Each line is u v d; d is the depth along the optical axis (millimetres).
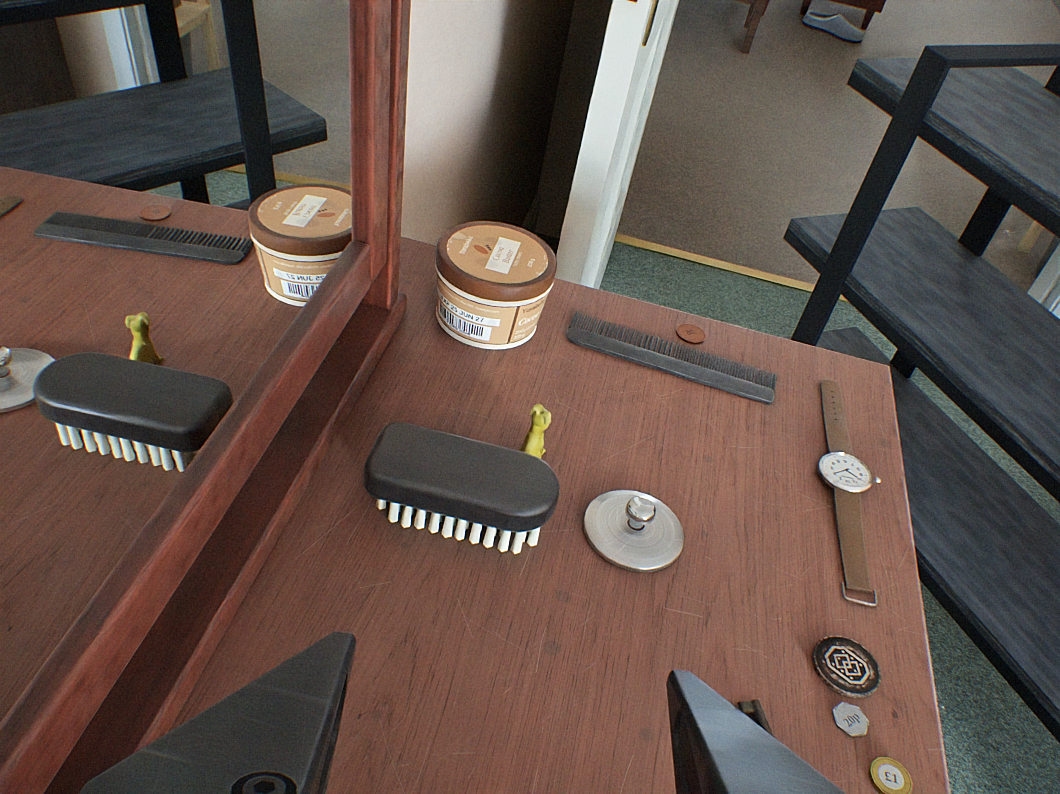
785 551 639
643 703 532
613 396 729
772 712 543
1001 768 1554
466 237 744
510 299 709
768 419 741
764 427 733
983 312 1502
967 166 1299
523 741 502
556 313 797
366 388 685
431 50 997
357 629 535
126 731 448
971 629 1411
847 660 576
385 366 707
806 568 631
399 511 604
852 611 610
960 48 1344
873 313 1490
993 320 1489
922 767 535
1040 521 1580
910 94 1362
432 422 671
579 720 517
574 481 652
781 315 2447
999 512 1578
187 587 511
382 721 497
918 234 1664
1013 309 1525
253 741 128
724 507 660
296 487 578
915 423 1720
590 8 2151
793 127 3368
